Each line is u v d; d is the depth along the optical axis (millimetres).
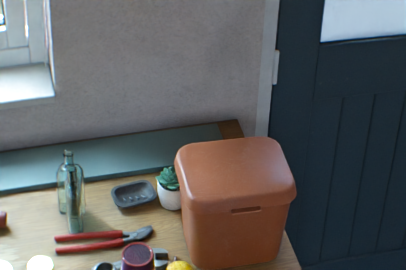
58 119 2445
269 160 2140
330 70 2649
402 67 2721
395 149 2939
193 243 2131
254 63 2526
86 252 2194
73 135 2493
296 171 2856
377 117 2833
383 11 2586
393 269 3296
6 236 2212
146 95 2485
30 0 2342
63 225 2256
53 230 2240
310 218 3022
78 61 2353
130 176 2409
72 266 2157
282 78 2615
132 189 2358
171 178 2278
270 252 2193
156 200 2348
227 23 2419
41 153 2425
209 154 2140
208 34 2423
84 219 2277
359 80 2704
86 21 2287
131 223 2280
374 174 2984
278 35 2519
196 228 2086
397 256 3258
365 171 2963
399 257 3265
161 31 2373
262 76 2587
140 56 2401
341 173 2937
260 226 2121
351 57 2642
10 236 2213
